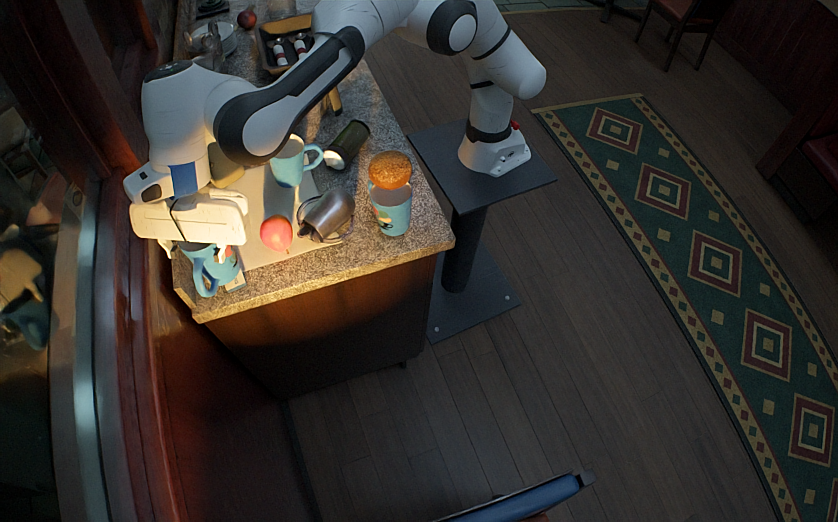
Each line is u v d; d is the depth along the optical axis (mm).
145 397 586
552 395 1725
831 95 1829
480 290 1949
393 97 2628
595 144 2508
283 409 1645
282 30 1375
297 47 1322
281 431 1456
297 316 1070
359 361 1499
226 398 966
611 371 1786
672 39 3384
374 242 979
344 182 1066
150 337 639
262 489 973
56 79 550
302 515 1270
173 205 610
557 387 1744
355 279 1024
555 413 1686
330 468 1537
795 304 1997
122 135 712
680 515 1462
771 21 2834
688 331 1892
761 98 3061
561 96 2741
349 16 582
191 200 627
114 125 687
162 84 484
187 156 553
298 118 565
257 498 907
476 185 1230
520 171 1269
